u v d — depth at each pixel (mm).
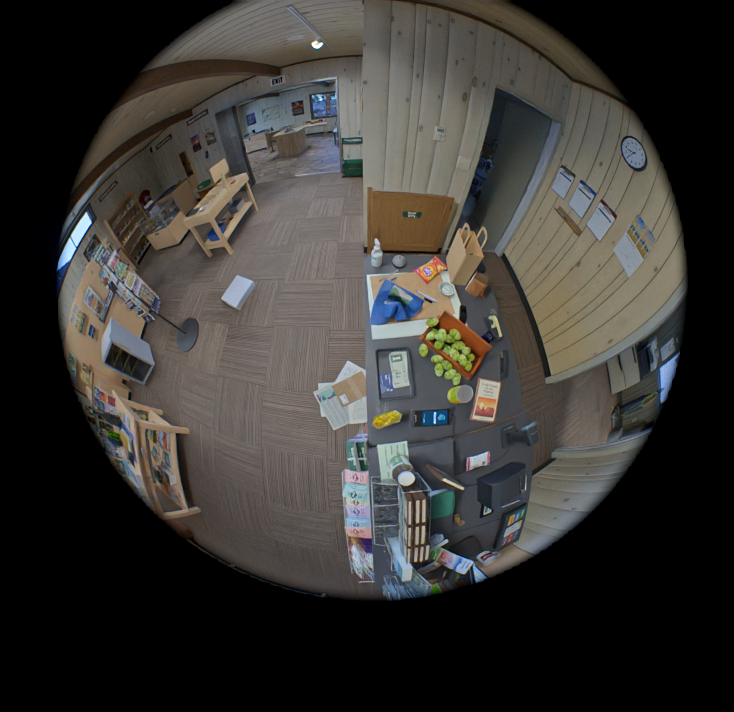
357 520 343
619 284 562
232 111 2092
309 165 4254
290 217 2801
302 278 2096
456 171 1444
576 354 997
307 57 1431
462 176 1479
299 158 4741
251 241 2490
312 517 674
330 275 2125
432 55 583
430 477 401
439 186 1592
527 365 1479
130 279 707
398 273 1095
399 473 333
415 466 433
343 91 2304
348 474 508
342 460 1074
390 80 809
